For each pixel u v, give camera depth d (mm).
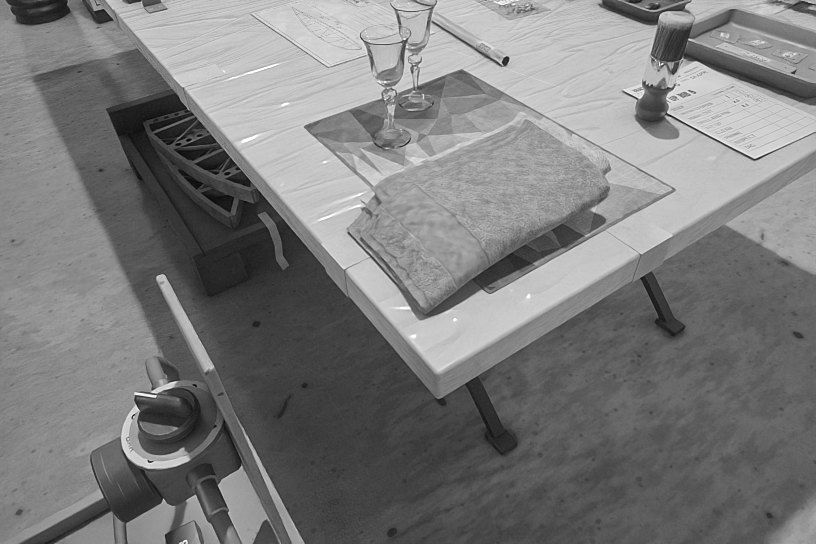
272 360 1437
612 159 691
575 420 1283
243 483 616
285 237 1778
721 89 803
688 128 737
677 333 1441
